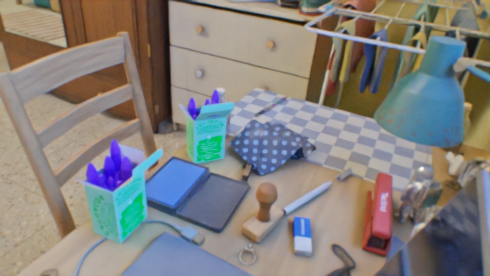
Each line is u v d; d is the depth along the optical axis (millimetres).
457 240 213
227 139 689
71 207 1513
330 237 489
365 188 590
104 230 451
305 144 658
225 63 1740
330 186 587
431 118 457
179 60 1858
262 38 1594
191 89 1908
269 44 1559
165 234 450
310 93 1683
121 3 1690
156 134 2073
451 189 606
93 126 2095
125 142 1975
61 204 706
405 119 471
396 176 625
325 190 577
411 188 492
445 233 233
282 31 1538
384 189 516
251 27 1595
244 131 647
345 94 2012
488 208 204
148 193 517
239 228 490
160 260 416
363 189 587
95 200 429
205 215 502
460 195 246
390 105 493
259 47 1620
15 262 1259
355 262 455
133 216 461
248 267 435
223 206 521
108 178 447
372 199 554
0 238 1344
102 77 1983
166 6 1769
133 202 453
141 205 473
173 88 1962
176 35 1798
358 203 556
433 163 673
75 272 407
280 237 482
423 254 246
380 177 538
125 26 1741
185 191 527
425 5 1270
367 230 476
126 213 445
